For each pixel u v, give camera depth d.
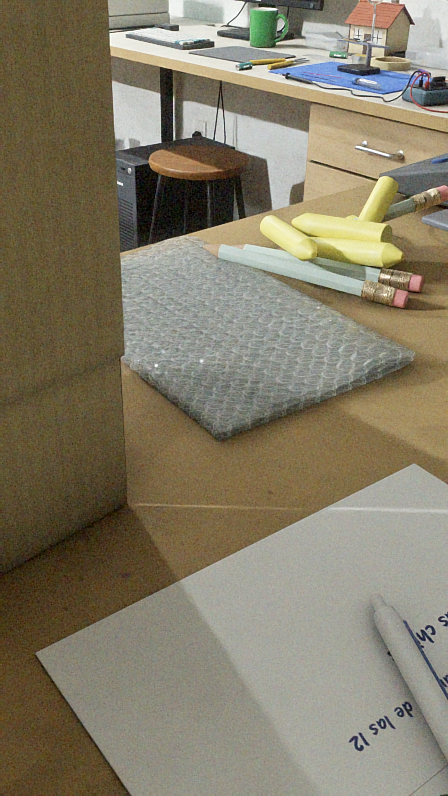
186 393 0.463
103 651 0.300
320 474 0.399
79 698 0.282
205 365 0.492
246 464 0.405
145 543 0.353
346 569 0.340
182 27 2.597
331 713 0.279
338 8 2.355
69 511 0.346
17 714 0.277
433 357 0.507
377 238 0.594
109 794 0.253
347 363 0.498
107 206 0.296
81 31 0.260
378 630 0.311
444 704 0.271
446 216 0.499
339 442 0.423
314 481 0.394
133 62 3.157
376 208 0.633
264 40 2.230
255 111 2.749
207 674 0.292
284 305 0.569
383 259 0.579
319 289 0.594
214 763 0.261
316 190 1.866
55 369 0.309
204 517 0.369
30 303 0.288
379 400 0.461
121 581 0.333
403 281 0.588
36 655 0.298
